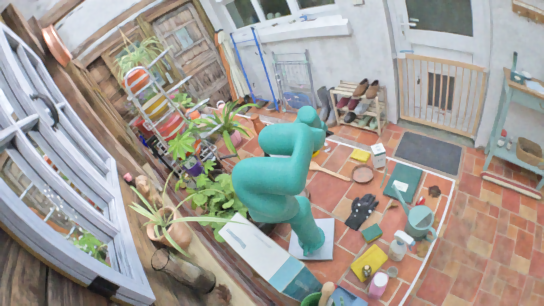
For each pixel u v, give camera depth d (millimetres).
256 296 663
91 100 985
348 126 2282
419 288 947
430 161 1533
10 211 111
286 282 516
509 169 1031
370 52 1673
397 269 665
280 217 584
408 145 1755
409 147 1736
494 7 568
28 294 85
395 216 827
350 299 662
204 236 989
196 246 692
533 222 632
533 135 749
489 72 921
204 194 1005
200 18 2817
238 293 518
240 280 709
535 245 521
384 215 857
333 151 1266
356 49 1757
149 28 2348
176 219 607
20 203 135
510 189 937
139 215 738
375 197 939
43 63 512
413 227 655
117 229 389
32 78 376
